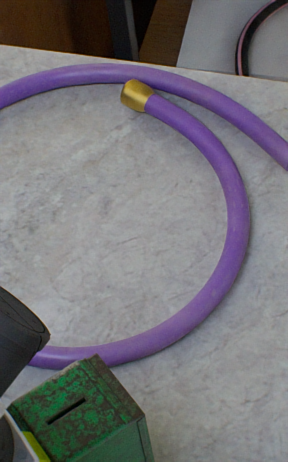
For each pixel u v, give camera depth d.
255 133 1.021
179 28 1.806
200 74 1.078
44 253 0.993
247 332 0.940
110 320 0.955
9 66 1.102
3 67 1.102
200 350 0.935
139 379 0.926
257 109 1.053
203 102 1.047
